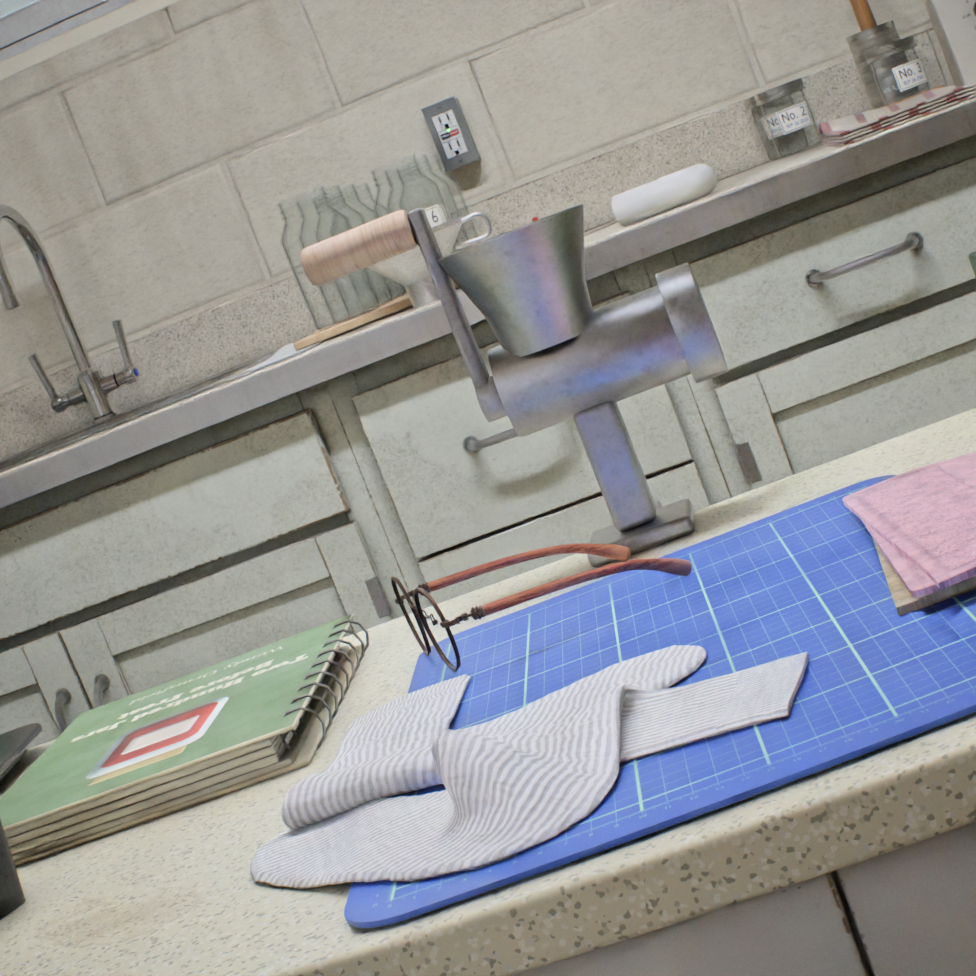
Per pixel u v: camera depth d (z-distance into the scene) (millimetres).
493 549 2298
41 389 2921
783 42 2721
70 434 2805
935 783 626
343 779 814
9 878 888
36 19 2932
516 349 1156
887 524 895
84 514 2348
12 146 2874
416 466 2290
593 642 961
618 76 2757
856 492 992
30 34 2937
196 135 2840
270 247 2859
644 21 2738
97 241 2887
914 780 626
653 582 1043
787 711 717
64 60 2841
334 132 2817
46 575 2369
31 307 2917
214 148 2841
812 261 2195
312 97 2812
